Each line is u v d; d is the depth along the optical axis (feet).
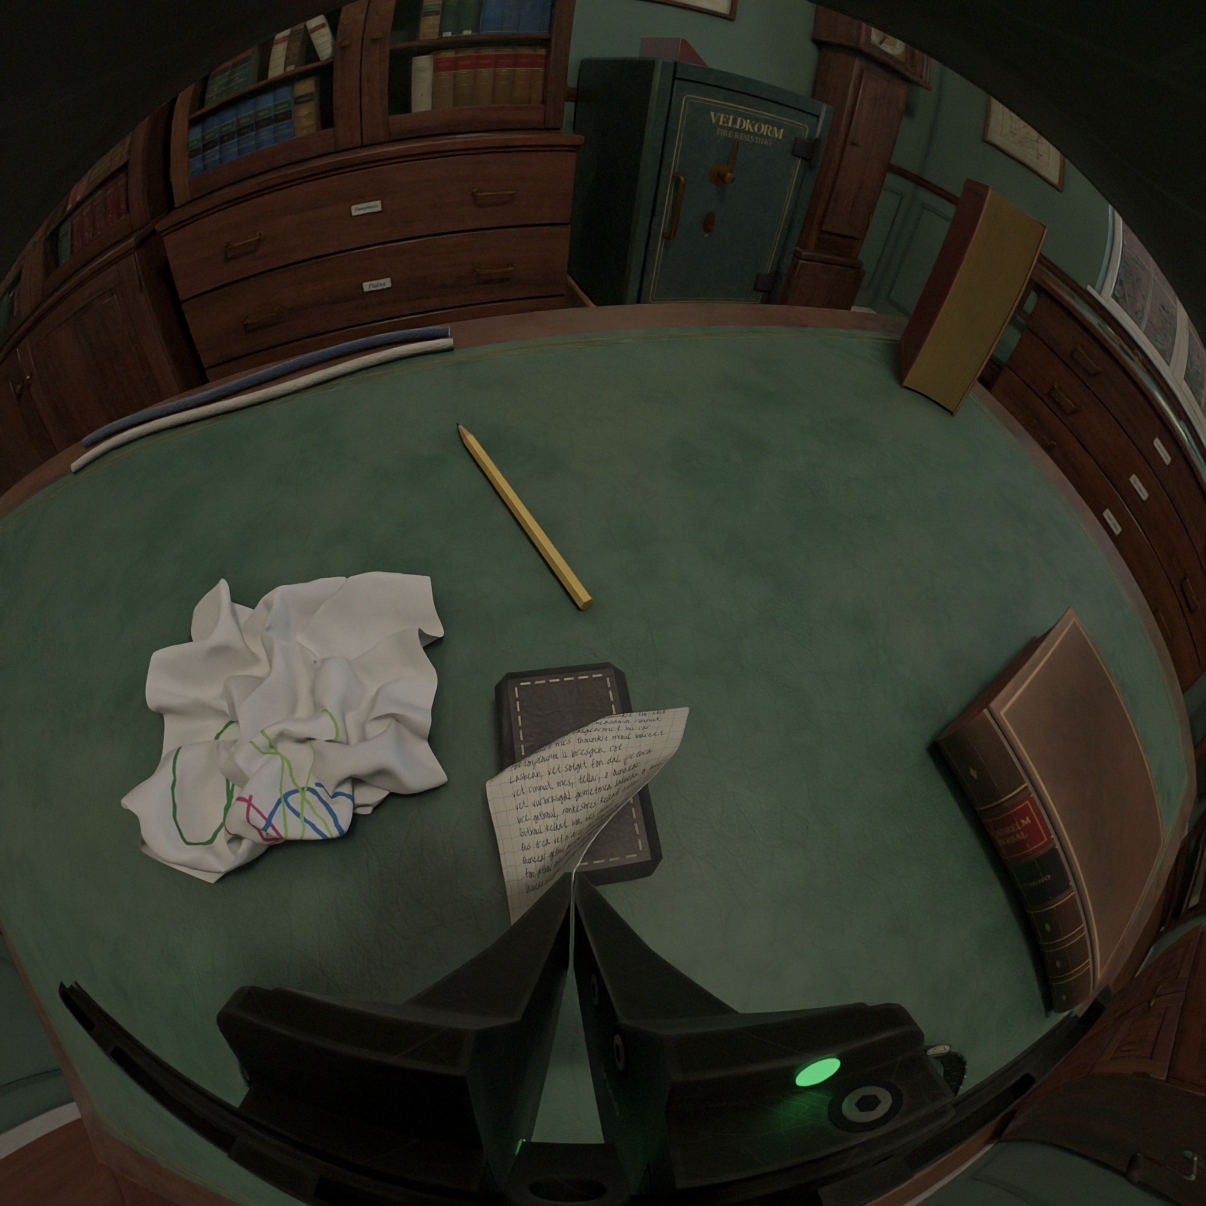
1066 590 1.007
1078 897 0.449
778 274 4.529
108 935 0.412
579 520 0.947
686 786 0.690
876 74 3.090
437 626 0.773
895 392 1.406
